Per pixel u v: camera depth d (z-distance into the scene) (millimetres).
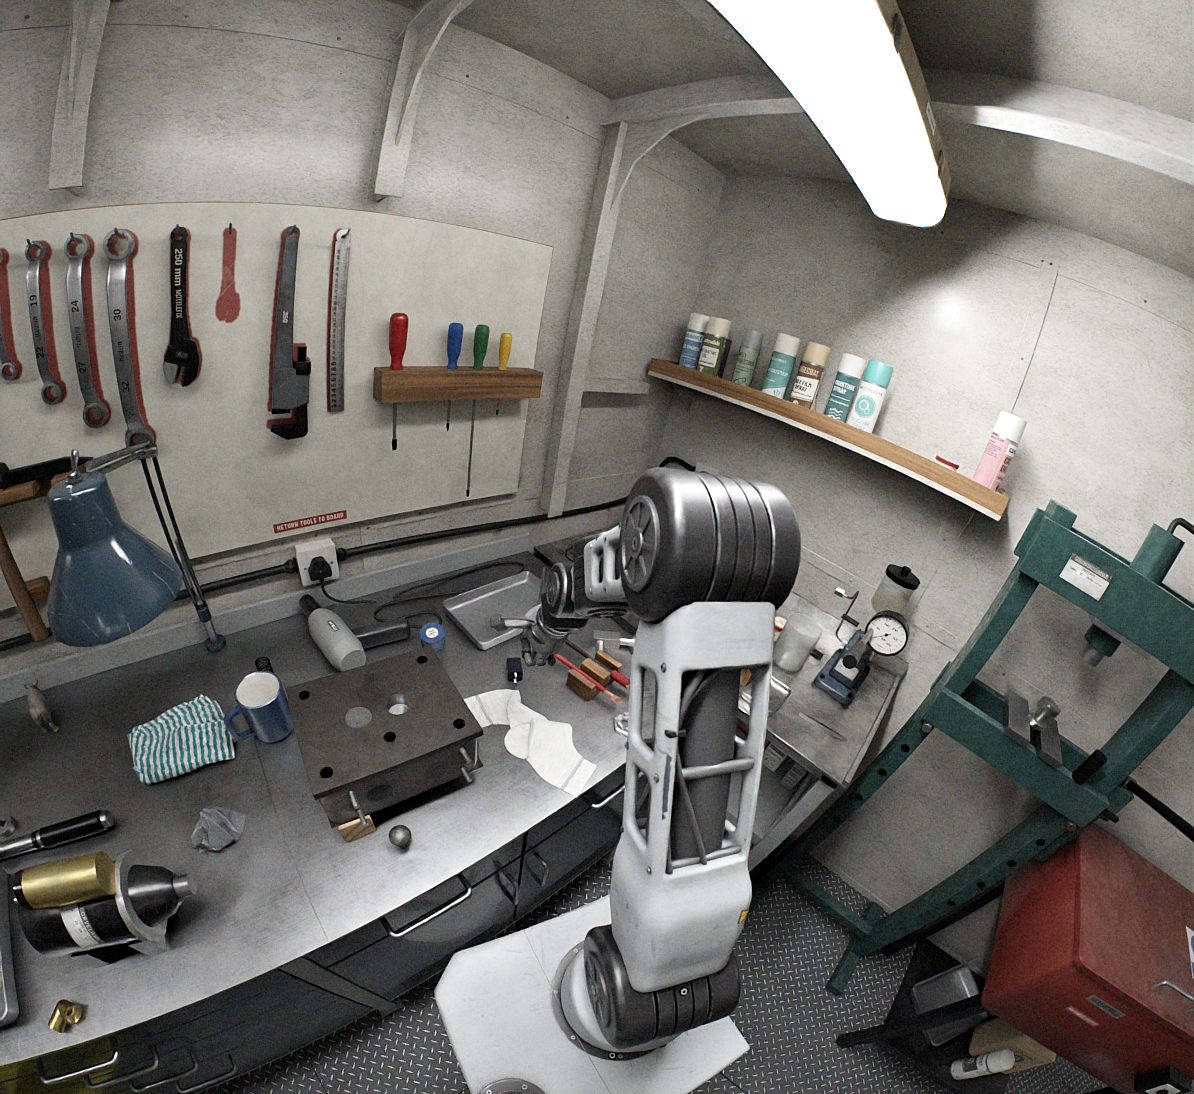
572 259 924
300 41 333
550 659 702
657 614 258
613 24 446
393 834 487
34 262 233
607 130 768
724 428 1333
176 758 464
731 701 269
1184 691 400
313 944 358
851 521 1113
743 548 246
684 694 252
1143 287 449
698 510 241
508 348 873
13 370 273
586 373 1049
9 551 329
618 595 370
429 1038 718
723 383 1095
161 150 306
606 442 1331
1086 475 655
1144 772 578
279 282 523
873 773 927
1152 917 362
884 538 1055
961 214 687
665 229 1047
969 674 733
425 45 389
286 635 784
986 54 254
